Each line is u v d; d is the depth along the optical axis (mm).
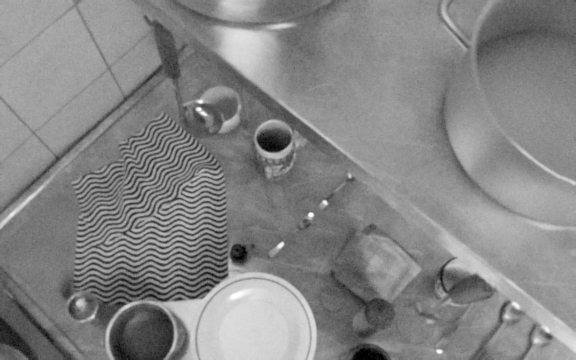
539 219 455
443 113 498
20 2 849
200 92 1254
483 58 513
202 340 991
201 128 990
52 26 937
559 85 504
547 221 454
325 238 1138
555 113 494
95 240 1120
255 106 1243
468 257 463
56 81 1036
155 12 548
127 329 1059
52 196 1165
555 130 488
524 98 499
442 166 480
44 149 1141
